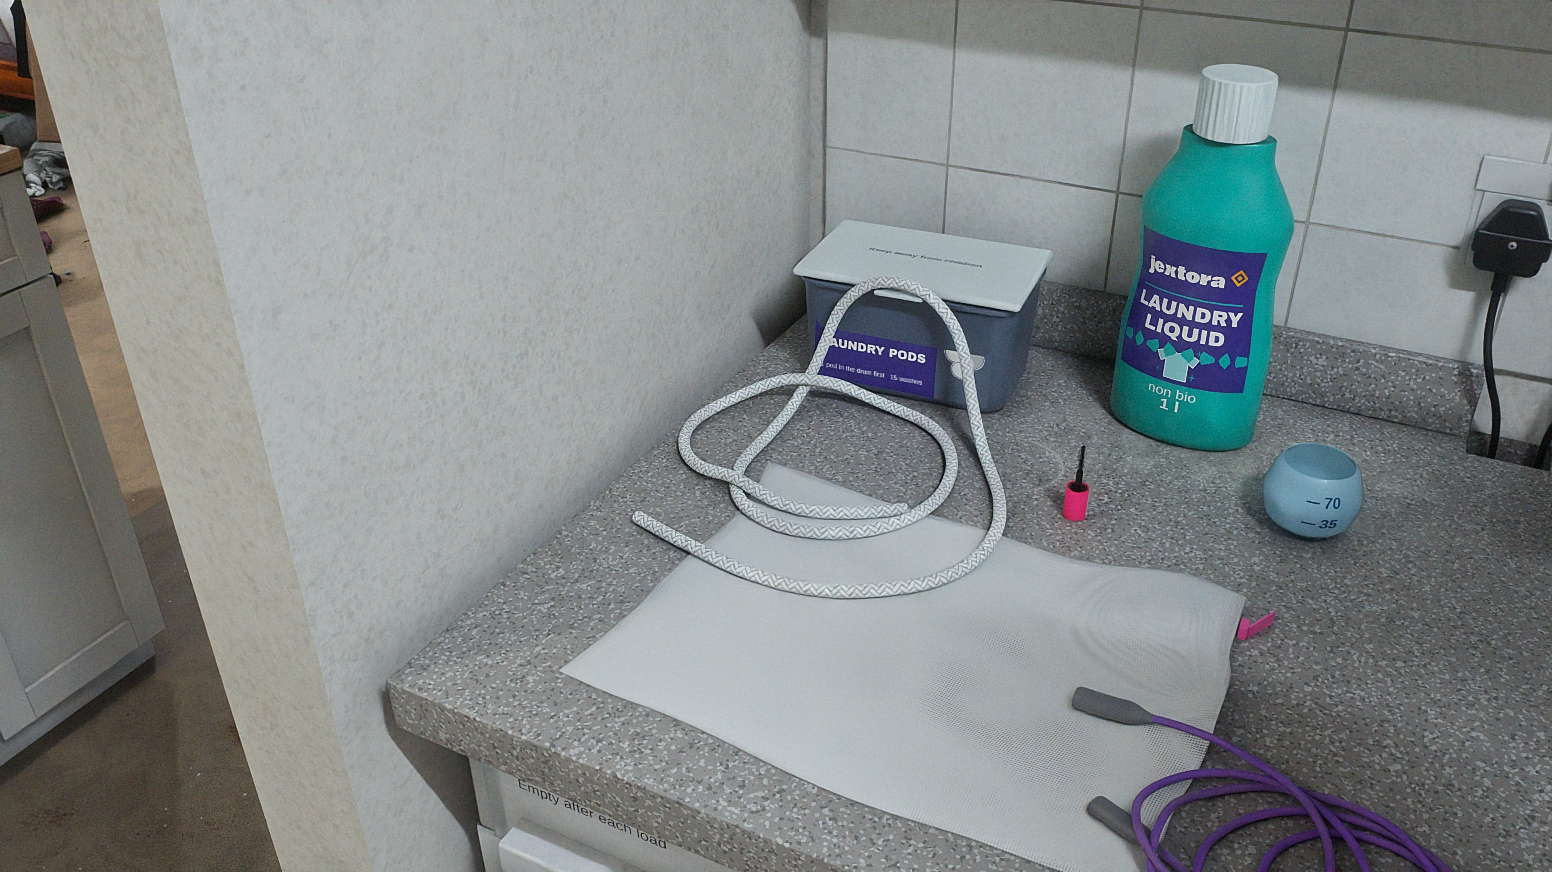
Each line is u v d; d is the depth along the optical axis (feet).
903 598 2.699
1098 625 2.600
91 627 6.466
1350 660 2.523
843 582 2.752
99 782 6.216
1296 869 2.080
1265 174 2.876
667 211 3.184
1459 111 2.944
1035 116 3.441
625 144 2.945
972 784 2.253
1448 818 2.166
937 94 3.544
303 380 2.215
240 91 1.953
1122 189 3.420
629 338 3.163
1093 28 3.259
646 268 3.157
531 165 2.650
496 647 2.592
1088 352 3.651
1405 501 3.007
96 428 6.199
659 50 2.980
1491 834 2.133
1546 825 2.147
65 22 1.906
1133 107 3.304
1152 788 2.201
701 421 3.350
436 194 2.410
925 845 2.139
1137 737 2.339
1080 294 3.581
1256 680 2.478
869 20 3.538
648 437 3.365
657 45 2.967
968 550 2.857
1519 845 2.111
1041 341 3.707
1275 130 3.162
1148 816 2.182
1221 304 3.006
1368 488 3.057
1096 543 2.878
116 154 1.994
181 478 2.348
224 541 2.378
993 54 3.416
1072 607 2.669
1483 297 3.108
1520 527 2.908
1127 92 3.294
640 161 3.019
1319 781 2.247
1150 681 2.481
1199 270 2.991
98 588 6.452
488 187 2.542
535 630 2.637
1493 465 3.139
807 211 3.930
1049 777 2.265
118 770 6.286
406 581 2.598
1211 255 2.956
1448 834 2.136
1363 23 2.956
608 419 3.163
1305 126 3.124
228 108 1.940
